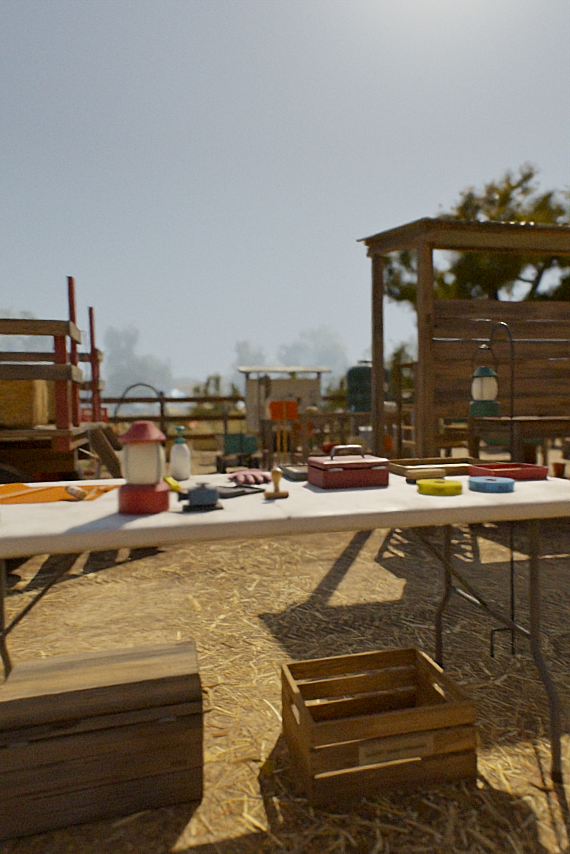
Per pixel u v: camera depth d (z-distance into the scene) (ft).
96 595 9.192
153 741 4.293
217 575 10.125
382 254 15.143
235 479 5.574
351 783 4.361
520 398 13.683
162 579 9.958
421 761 4.508
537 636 4.749
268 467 25.519
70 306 11.074
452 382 13.222
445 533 6.144
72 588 9.583
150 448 3.843
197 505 3.919
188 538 3.529
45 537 3.332
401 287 112.131
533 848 3.936
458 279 97.924
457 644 7.113
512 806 4.320
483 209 107.148
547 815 4.218
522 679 6.227
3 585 5.088
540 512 4.146
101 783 4.214
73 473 14.811
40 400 10.885
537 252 16.999
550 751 4.978
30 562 11.285
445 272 111.831
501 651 6.914
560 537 12.669
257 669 6.505
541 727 5.331
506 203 97.282
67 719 4.148
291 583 9.596
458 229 12.571
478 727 5.325
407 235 13.471
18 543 3.294
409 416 20.026
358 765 4.370
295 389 36.141
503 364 13.528
